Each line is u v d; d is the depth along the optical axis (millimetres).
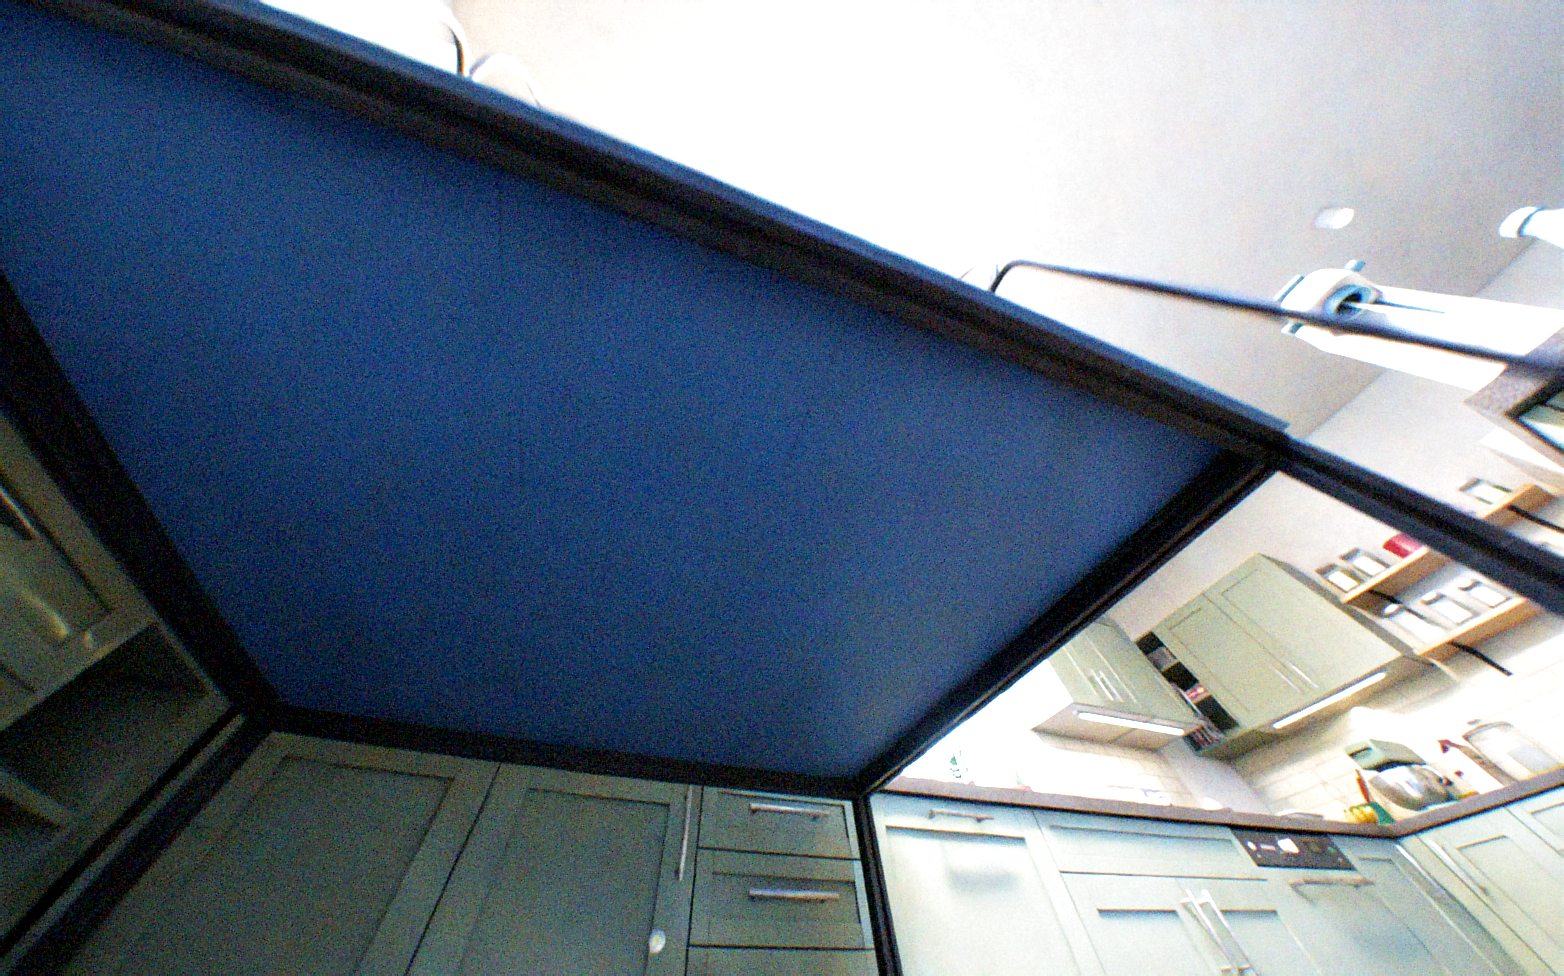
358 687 666
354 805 715
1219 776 2372
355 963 584
